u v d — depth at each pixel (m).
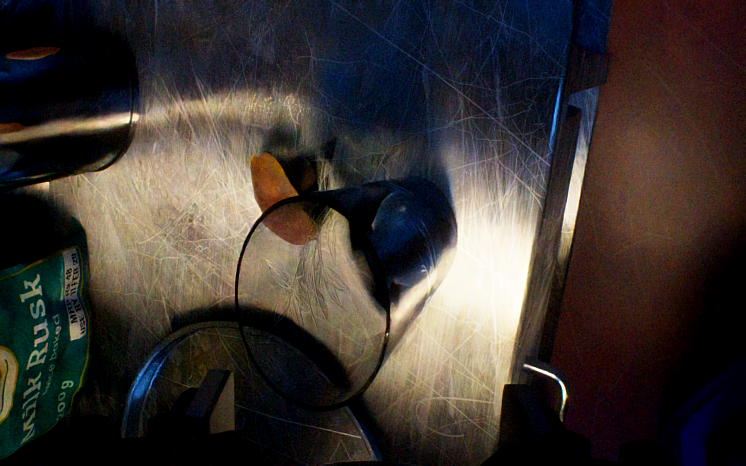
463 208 0.492
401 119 0.500
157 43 0.563
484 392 0.503
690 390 1.255
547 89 0.462
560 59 0.456
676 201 1.227
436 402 0.516
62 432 0.662
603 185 1.273
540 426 0.185
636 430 1.301
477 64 0.476
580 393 1.333
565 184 0.615
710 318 1.227
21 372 0.538
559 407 0.571
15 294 0.531
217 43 0.544
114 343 0.619
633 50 1.222
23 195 0.607
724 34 1.156
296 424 0.559
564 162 0.572
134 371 0.614
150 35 0.565
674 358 1.260
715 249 1.210
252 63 0.535
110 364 0.624
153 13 0.562
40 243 0.634
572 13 0.450
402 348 0.521
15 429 0.541
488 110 0.478
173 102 0.564
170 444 0.162
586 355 1.321
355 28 0.503
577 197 1.117
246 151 0.546
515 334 0.490
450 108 0.487
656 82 1.215
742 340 1.208
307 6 0.514
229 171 0.553
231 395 0.213
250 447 0.151
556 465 0.152
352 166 0.517
